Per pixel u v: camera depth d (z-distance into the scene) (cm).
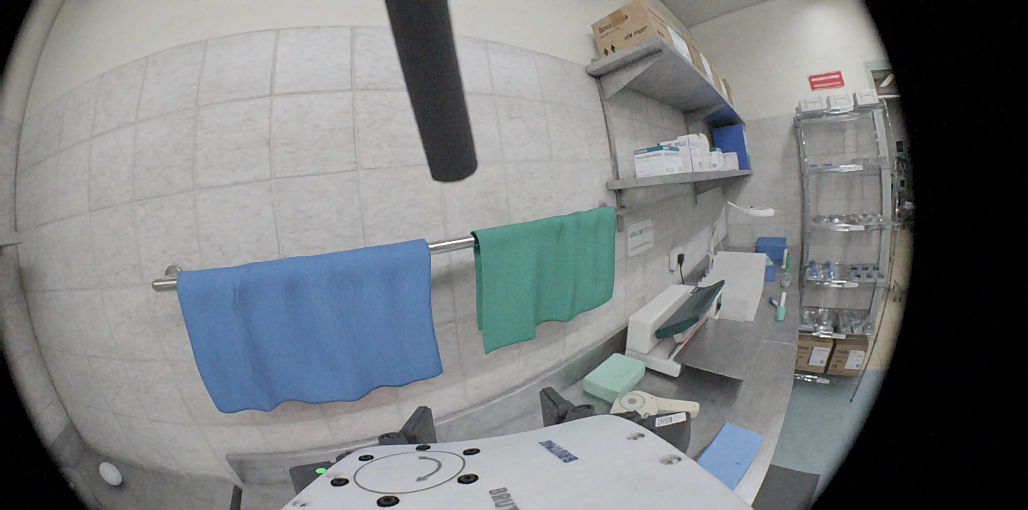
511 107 61.9
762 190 118.4
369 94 49.0
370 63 48.9
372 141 49.3
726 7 100.1
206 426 32.3
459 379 55.4
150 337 29.7
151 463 21.2
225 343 29.9
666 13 123.7
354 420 45.8
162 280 26.8
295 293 35.5
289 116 43.1
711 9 110.3
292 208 43.5
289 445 39.6
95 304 23.1
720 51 125.6
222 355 29.6
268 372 32.9
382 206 49.9
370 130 49.1
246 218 40.1
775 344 40.9
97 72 21.6
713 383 44.3
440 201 54.4
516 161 62.1
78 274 21.0
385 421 48.4
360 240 48.2
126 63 26.1
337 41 46.2
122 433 19.0
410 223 51.9
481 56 59.0
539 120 65.2
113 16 20.5
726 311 69.7
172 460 25.3
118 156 27.6
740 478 12.8
